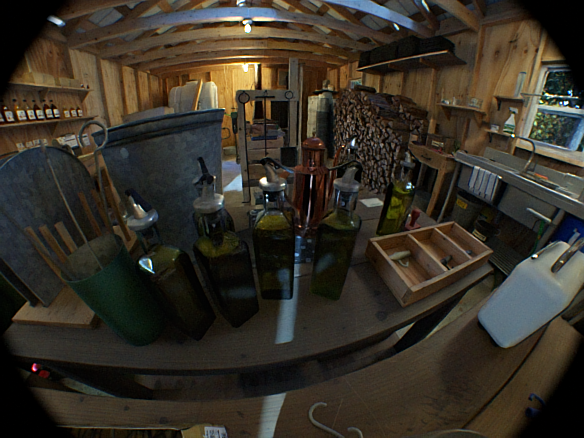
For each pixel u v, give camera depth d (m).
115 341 0.220
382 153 2.289
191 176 0.322
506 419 0.101
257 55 3.132
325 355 0.271
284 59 3.777
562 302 0.103
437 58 1.458
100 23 1.236
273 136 3.184
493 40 0.955
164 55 2.255
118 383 0.348
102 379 0.300
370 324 0.295
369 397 0.169
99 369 0.186
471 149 1.612
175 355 0.229
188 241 0.377
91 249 0.199
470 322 0.235
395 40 1.966
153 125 0.229
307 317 0.314
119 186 0.274
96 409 0.114
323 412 0.159
